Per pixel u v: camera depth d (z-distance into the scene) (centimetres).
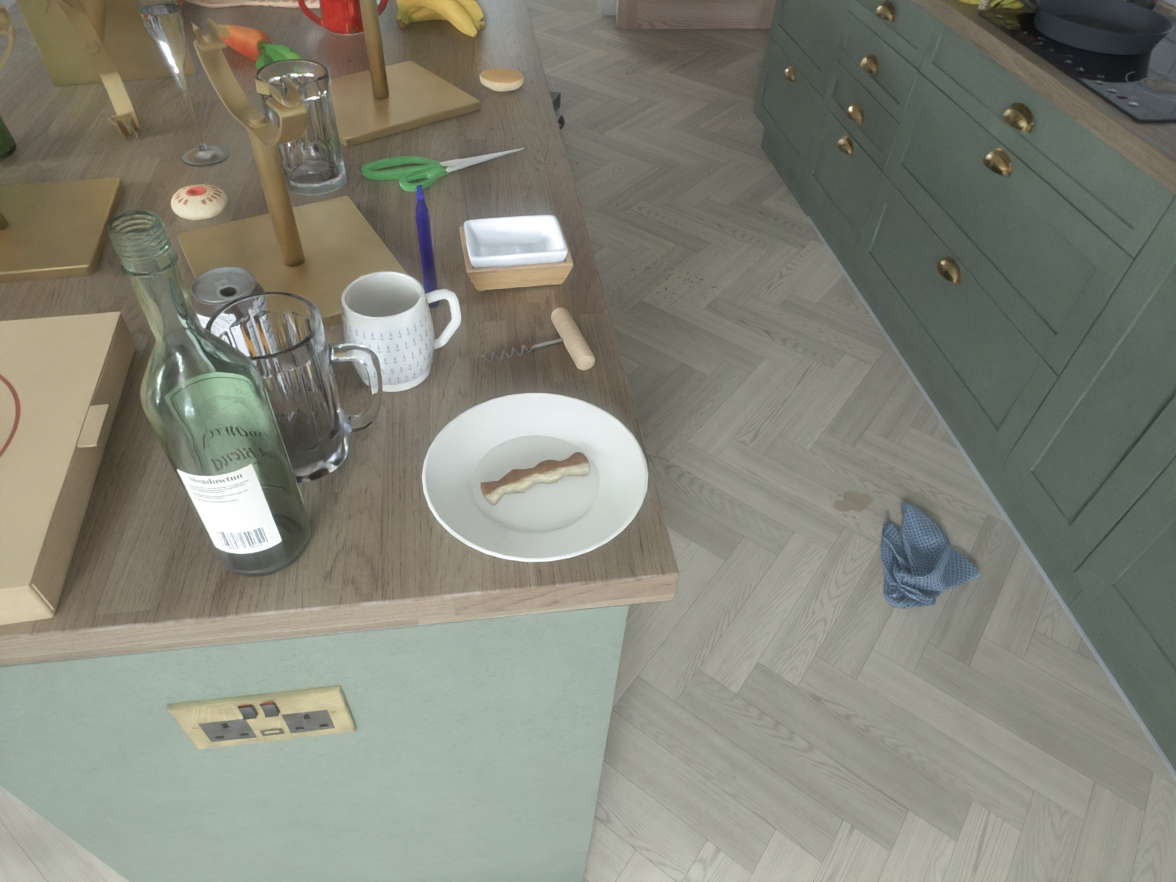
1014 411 174.1
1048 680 158.9
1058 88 149.8
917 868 132.3
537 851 111.4
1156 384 137.7
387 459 70.8
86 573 60.6
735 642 161.3
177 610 58.8
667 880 129.0
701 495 189.4
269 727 71.0
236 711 68.0
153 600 59.3
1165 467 136.4
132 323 82.6
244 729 70.6
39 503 59.5
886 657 160.7
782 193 301.2
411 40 146.0
